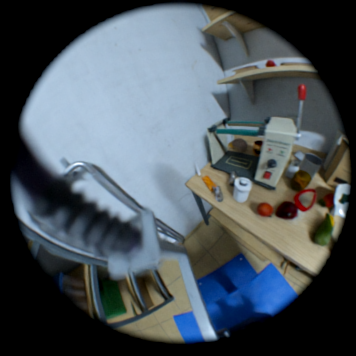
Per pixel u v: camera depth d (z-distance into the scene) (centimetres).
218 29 17.1
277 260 40.4
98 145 26.8
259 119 50.1
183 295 55.1
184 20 16.1
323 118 15.7
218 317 12.2
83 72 13.5
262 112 45.5
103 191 33.0
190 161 57.6
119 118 27.8
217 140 50.5
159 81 29.7
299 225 17.7
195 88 40.0
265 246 53.7
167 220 66.1
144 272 74.1
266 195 32.3
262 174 32.6
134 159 37.0
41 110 9.5
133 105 28.7
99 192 32.0
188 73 34.3
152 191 48.6
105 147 28.5
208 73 39.9
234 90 49.9
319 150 24.9
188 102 41.3
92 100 19.9
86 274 25.3
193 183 54.7
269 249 50.2
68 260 25.1
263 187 35.5
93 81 17.2
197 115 47.6
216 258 76.4
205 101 46.9
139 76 24.9
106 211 5.4
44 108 10.0
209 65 37.7
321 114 15.8
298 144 36.2
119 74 20.8
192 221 92.9
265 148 26.0
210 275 64.5
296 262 11.2
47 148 15.1
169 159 47.7
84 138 23.0
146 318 35.3
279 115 37.8
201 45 28.9
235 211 33.5
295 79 17.8
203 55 32.8
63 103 14.2
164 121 38.4
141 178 42.1
